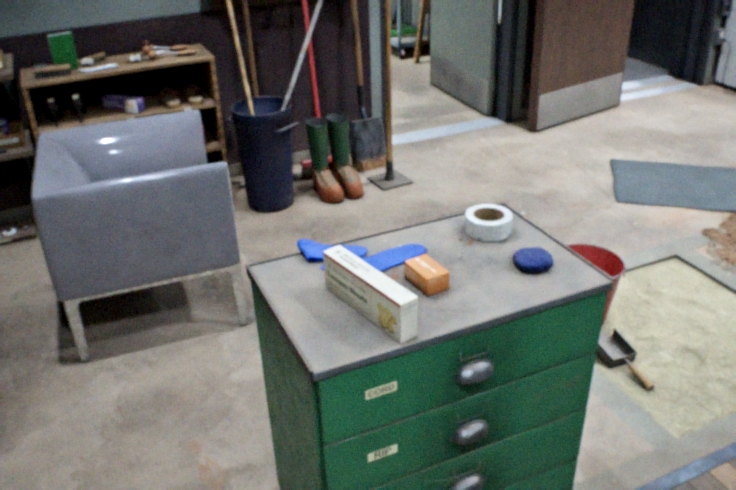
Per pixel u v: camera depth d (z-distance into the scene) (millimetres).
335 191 3896
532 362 1612
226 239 2729
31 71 3467
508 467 1759
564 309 1576
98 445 2371
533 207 3819
